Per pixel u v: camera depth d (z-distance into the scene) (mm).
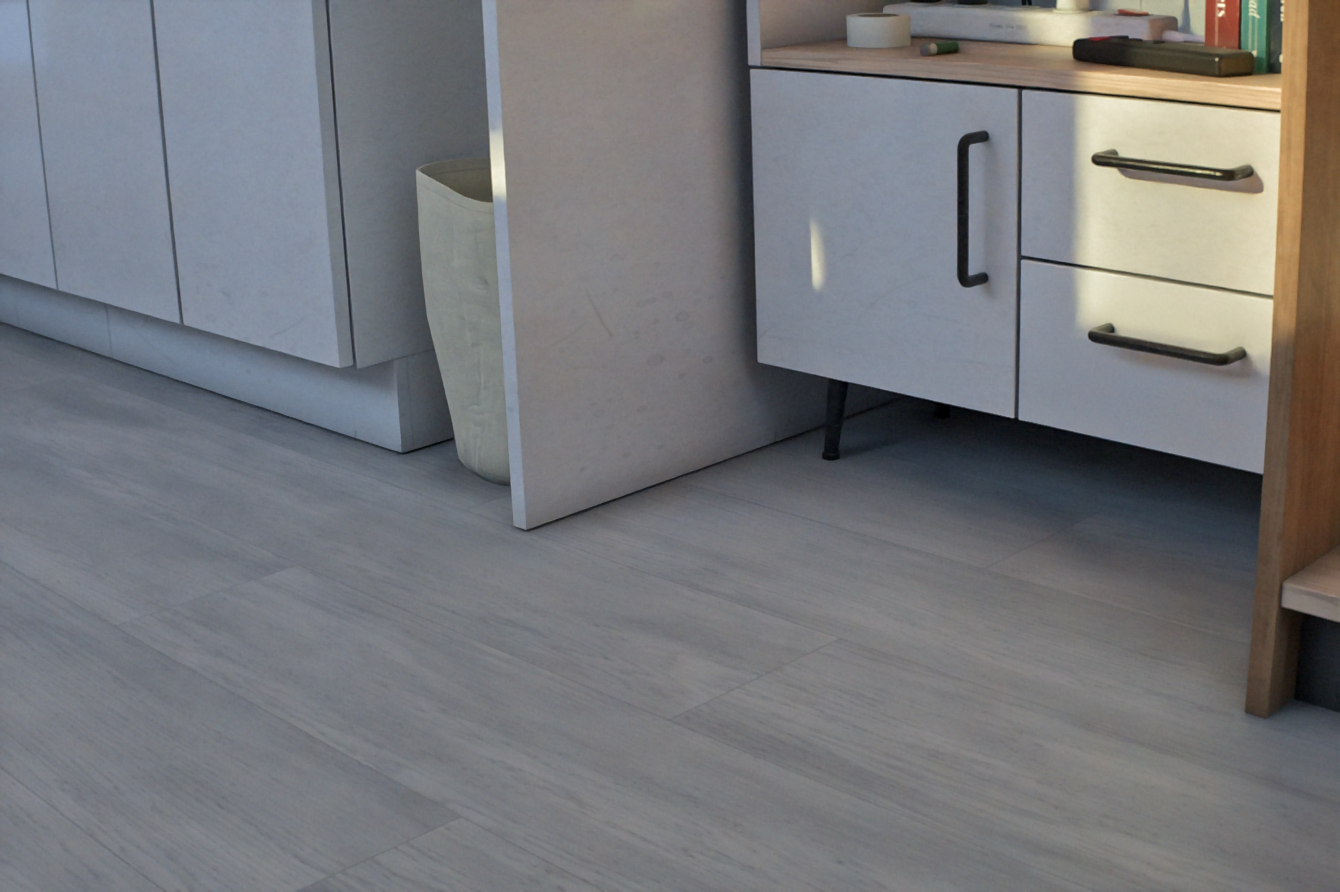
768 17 1652
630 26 1597
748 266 1764
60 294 2350
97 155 2051
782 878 1050
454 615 1448
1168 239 1395
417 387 1851
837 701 1273
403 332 1825
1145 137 1387
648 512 1662
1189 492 1653
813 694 1286
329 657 1377
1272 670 1200
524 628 1419
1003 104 1476
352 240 1760
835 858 1069
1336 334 1174
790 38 1678
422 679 1334
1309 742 1173
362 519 1673
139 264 2033
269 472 1816
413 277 1821
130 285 2061
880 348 1635
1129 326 1440
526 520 1621
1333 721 1199
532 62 1527
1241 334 1367
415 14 1760
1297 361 1138
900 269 1597
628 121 1617
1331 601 1157
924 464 1762
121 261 2064
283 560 1578
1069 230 1460
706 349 1744
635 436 1698
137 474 1826
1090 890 1018
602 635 1400
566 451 1640
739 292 1761
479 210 1648
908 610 1422
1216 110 1337
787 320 1709
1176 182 1377
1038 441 1816
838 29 1722
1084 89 1416
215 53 1816
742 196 1739
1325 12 1085
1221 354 1352
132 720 1279
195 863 1085
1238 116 1324
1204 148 1352
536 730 1248
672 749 1214
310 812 1145
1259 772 1138
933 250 1565
